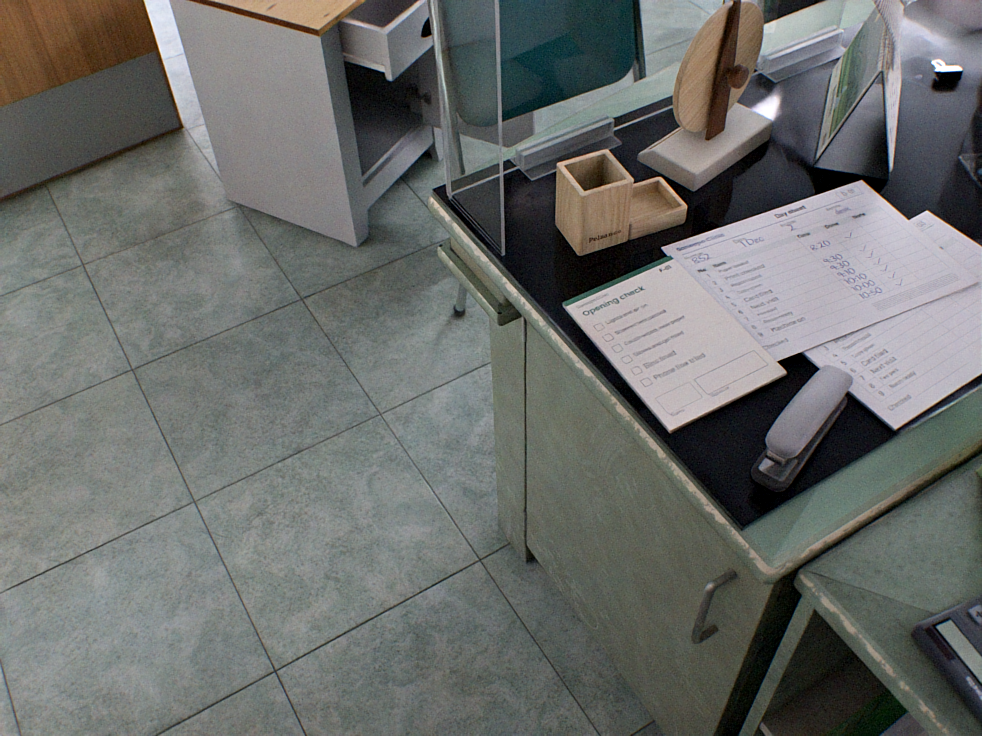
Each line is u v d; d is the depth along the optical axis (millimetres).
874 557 887
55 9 2246
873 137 1282
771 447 887
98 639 1645
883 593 863
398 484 1841
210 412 1974
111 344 2112
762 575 880
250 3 1940
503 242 1165
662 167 1235
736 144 1234
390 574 1713
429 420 1943
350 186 2177
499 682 1574
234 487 1848
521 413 1406
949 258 1114
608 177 1138
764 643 1090
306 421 1951
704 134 1249
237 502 1825
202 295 2207
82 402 2003
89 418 1973
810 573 879
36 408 1995
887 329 1045
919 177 1225
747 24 1165
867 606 855
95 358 2085
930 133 1287
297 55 1952
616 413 1012
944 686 804
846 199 1191
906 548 892
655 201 1193
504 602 1670
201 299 2198
